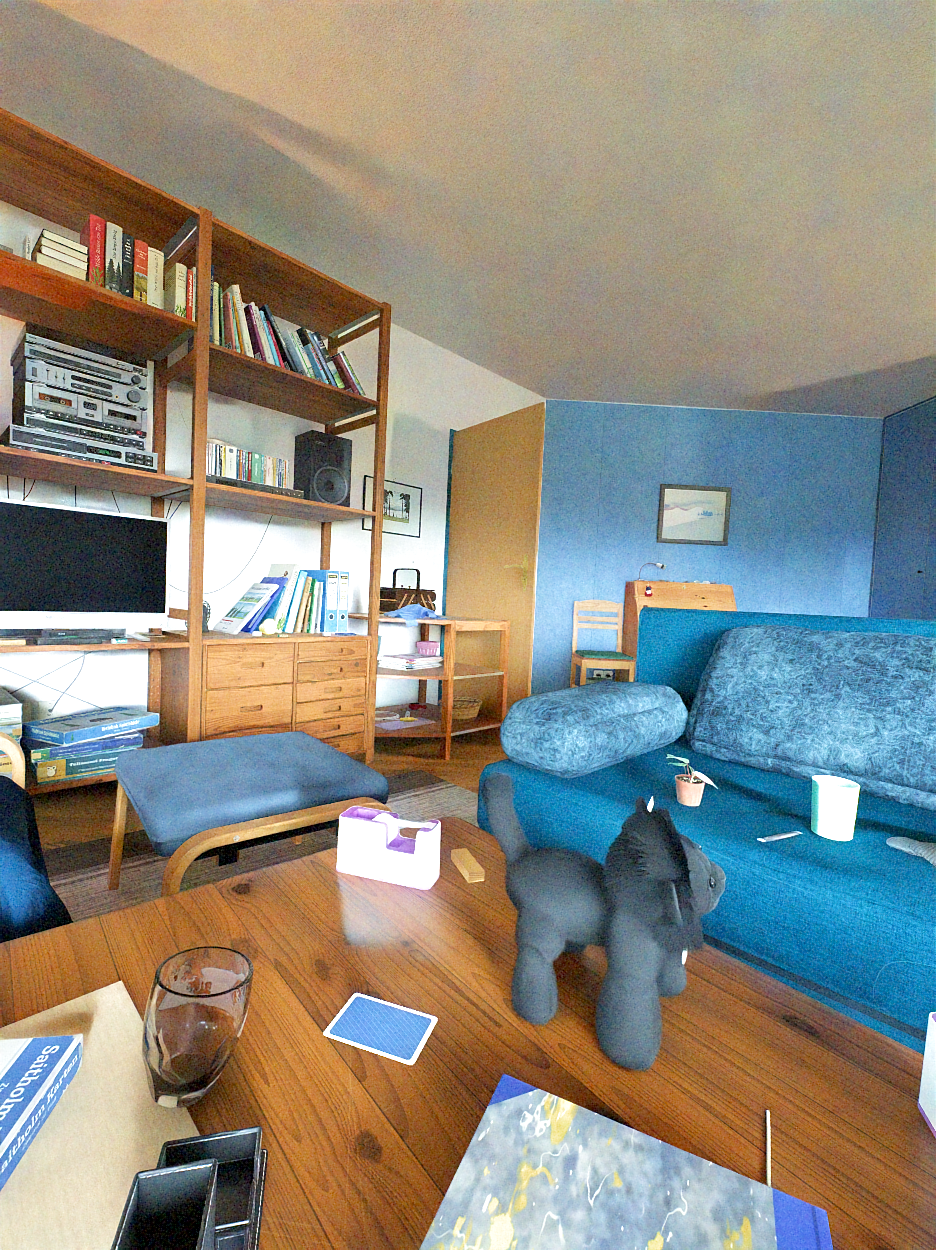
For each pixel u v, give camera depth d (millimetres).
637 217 2405
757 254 2616
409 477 3624
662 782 1286
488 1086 460
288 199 2396
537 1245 325
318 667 2554
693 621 1809
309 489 2584
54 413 1859
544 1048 501
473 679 3650
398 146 2085
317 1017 525
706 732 1511
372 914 698
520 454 3314
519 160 2124
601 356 3772
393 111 1935
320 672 2564
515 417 3351
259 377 2405
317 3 1591
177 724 2369
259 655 2347
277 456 2969
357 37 1683
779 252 2594
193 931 646
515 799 1278
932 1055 444
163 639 2203
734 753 1460
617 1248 326
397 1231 352
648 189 2241
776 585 4719
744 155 2051
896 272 2703
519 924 566
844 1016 559
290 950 621
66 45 1752
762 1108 451
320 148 2112
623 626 4680
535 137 2015
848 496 4695
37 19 1674
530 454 3247
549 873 574
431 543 3800
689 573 4699
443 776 2638
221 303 2147
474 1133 419
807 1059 503
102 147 2157
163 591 2190
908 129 1909
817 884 873
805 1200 382
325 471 2630
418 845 761
